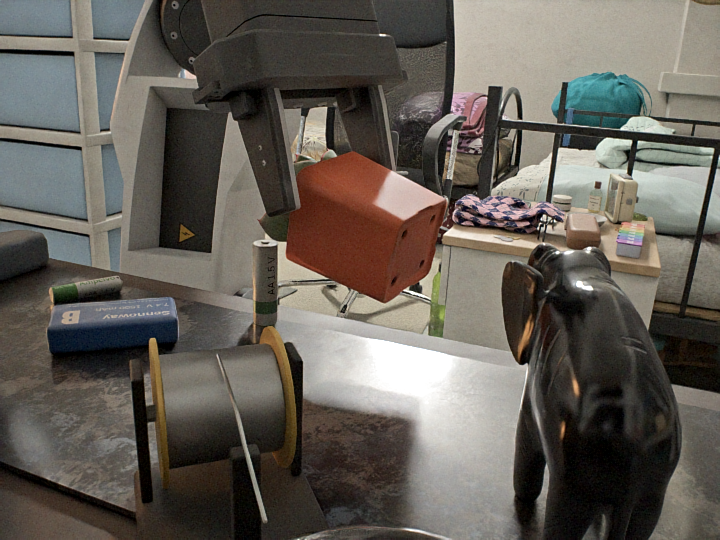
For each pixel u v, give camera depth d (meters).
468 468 0.254
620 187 1.368
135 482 0.224
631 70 3.605
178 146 0.624
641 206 1.635
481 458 0.261
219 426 0.200
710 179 1.469
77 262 1.614
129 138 0.584
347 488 0.238
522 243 1.205
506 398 0.309
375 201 0.314
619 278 1.140
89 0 1.416
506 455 0.264
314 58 0.314
